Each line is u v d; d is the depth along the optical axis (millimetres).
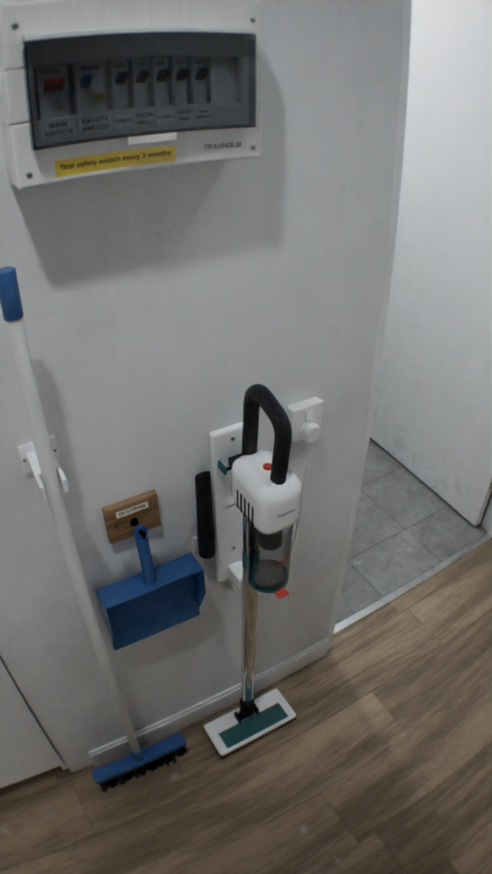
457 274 1846
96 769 1293
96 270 726
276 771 1383
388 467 2460
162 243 754
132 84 562
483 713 1480
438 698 1540
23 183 555
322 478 1214
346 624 1788
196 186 732
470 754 1376
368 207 898
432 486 2306
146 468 950
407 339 2196
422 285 2023
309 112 749
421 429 2275
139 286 771
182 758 1418
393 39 739
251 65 590
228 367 928
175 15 526
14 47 467
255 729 1447
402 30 736
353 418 1164
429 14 1494
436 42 1526
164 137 590
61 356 765
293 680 1625
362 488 2349
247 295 872
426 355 2122
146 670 1265
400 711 1516
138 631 1102
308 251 885
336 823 1249
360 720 1501
